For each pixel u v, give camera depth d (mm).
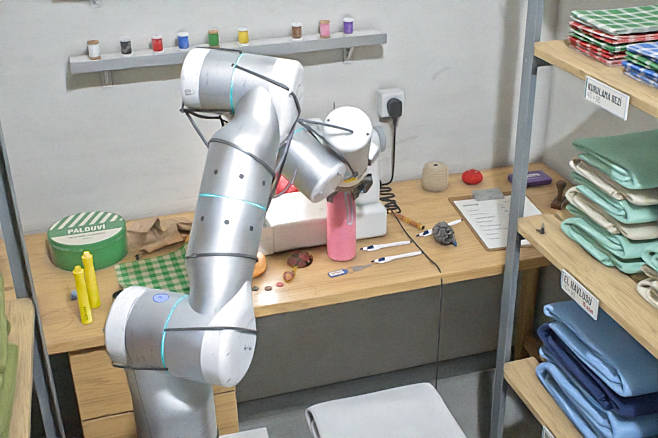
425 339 2747
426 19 2268
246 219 1201
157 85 2126
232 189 1197
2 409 1247
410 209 2284
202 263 1184
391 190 2398
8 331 1450
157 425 1237
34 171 2126
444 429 1865
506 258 1911
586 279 1626
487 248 2071
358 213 2081
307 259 2014
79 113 2097
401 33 2264
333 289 1914
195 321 1166
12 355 1380
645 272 1555
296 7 2147
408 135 2404
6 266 2035
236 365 1184
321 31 2138
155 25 2061
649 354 1673
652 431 1698
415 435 1852
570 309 1843
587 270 1657
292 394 2669
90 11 2002
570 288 1647
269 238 2033
